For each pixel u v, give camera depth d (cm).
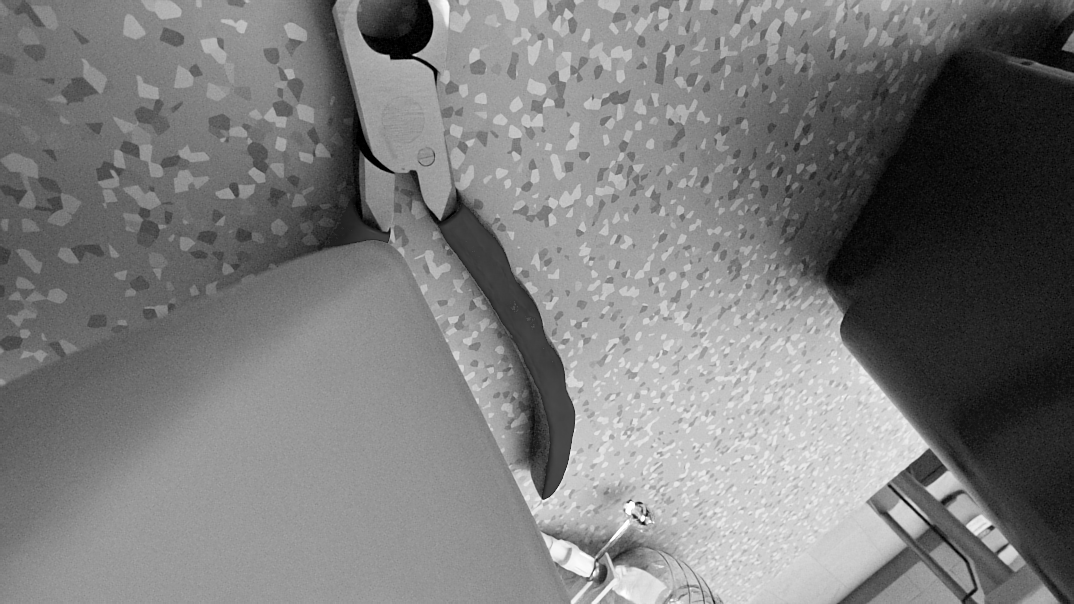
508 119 11.0
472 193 11.6
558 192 12.4
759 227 15.7
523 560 5.5
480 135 11.0
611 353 16.1
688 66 12.0
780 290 17.7
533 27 10.3
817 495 28.1
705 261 15.6
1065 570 11.4
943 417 13.7
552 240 13.1
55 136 8.4
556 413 14.5
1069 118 11.9
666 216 14.1
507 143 11.3
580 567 19.8
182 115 8.9
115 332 10.3
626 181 13.0
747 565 29.5
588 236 13.4
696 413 19.7
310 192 10.3
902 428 27.7
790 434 23.4
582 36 10.7
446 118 10.5
